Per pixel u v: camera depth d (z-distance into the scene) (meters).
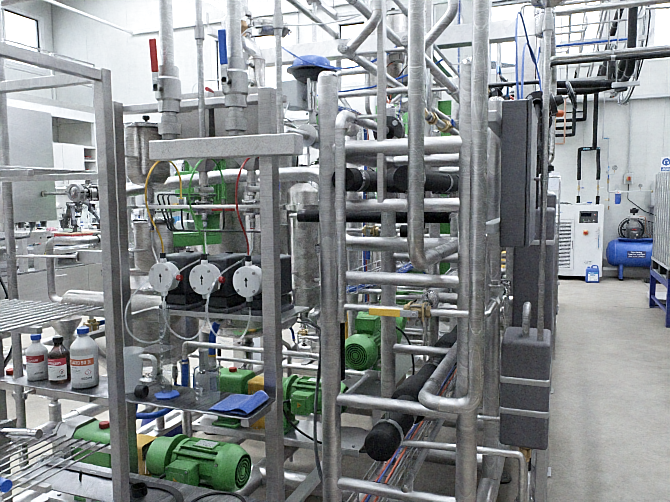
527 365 1.765
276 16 1.339
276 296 1.555
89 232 7.979
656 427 3.336
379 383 2.760
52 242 2.124
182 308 1.794
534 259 2.167
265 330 1.565
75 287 4.612
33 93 13.179
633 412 3.571
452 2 1.583
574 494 2.594
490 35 3.728
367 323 2.810
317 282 2.754
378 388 2.688
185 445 1.896
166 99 1.456
